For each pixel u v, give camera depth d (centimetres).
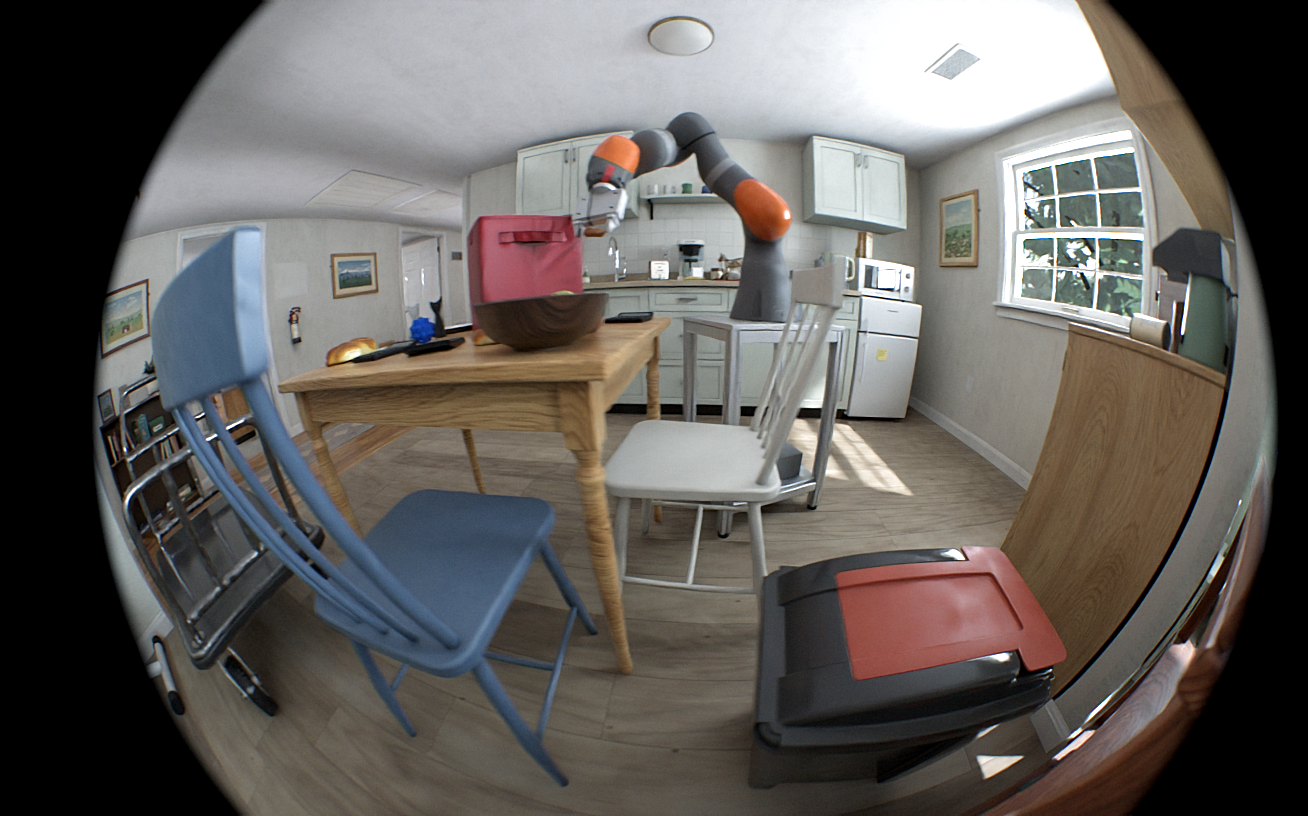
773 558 108.5
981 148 124.9
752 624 83.6
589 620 76.5
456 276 440.2
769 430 83.9
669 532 122.6
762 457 81.0
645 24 83.6
